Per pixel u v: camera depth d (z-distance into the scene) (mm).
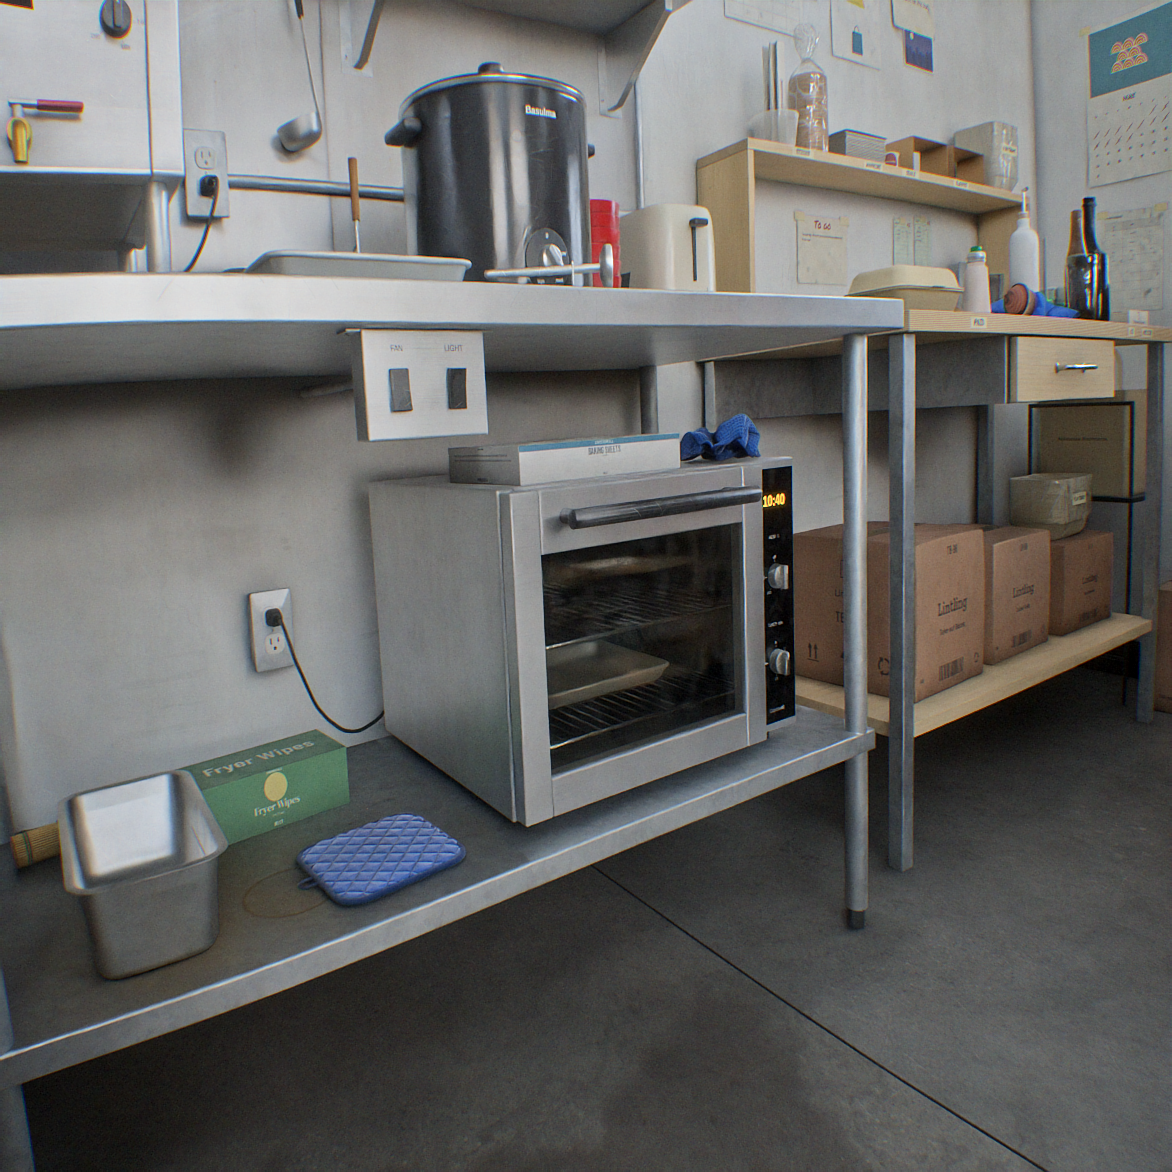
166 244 968
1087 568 2283
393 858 1134
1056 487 2235
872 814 1974
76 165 886
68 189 938
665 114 1957
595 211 1450
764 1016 1337
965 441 2714
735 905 1645
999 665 2036
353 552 1621
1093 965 1372
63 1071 1269
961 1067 1191
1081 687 2707
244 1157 1111
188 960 953
